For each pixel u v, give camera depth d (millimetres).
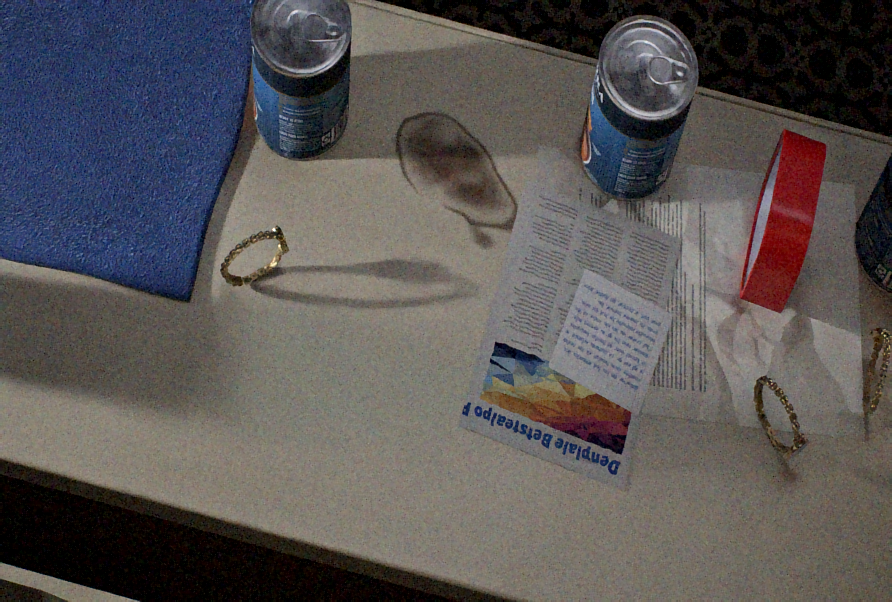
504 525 1390
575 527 1393
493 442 1417
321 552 1380
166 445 1395
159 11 1553
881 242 1464
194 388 1416
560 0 2706
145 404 1407
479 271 1479
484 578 1371
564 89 1559
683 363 1458
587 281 1481
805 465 1431
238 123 1512
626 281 1485
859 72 2696
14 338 1421
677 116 1428
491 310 1465
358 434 1411
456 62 1562
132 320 1436
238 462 1393
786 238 1394
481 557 1377
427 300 1464
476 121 1539
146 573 1568
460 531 1385
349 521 1381
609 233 1502
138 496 1378
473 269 1479
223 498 1380
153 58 1534
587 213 1508
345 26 1435
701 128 1554
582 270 1486
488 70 1561
